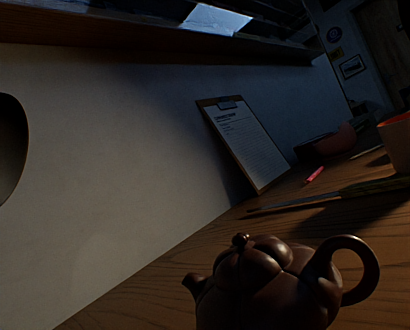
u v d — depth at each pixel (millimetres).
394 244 215
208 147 698
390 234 232
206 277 203
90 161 472
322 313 136
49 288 376
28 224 381
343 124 717
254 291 149
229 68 887
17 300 348
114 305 341
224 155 733
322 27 3681
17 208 378
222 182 695
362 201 335
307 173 680
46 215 400
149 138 576
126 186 506
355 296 155
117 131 528
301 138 1113
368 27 3421
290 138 1042
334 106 1572
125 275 454
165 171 580
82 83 506
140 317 278
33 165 408
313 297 139
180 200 584
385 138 355
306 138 1149
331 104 1543
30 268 368
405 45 3227
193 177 631
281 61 1216
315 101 1369
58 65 483
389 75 3416
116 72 568
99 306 361
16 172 98
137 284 386
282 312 134
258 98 961
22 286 356
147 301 311
